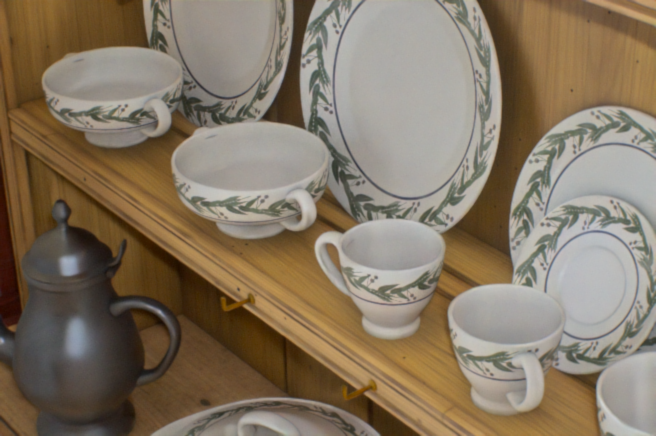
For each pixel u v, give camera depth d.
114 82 1.303
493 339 0.933
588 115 0.957
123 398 1.336
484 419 0.903
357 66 1.129
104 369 1.304
